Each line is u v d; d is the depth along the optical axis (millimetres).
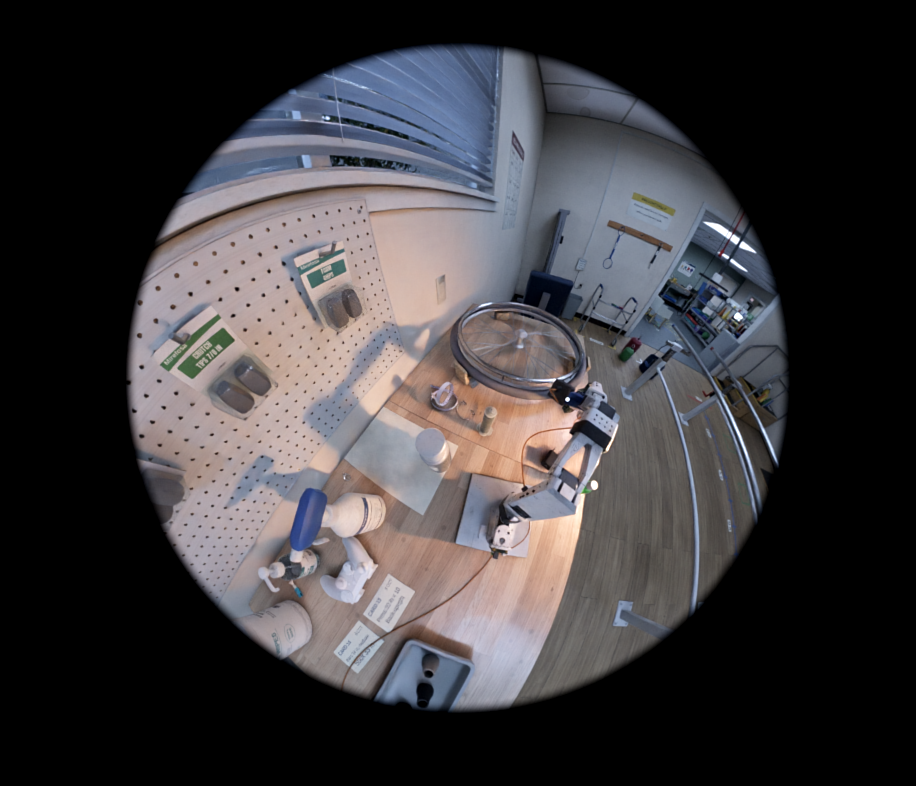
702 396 1515
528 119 603
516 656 141
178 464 80
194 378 90
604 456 1185
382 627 183
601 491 1011
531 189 1422
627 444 1228
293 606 158
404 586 251
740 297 2082
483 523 337
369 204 246
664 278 1469
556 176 1361
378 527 334
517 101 400
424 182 308
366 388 445
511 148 616
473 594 245
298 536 136
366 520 267
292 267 184
